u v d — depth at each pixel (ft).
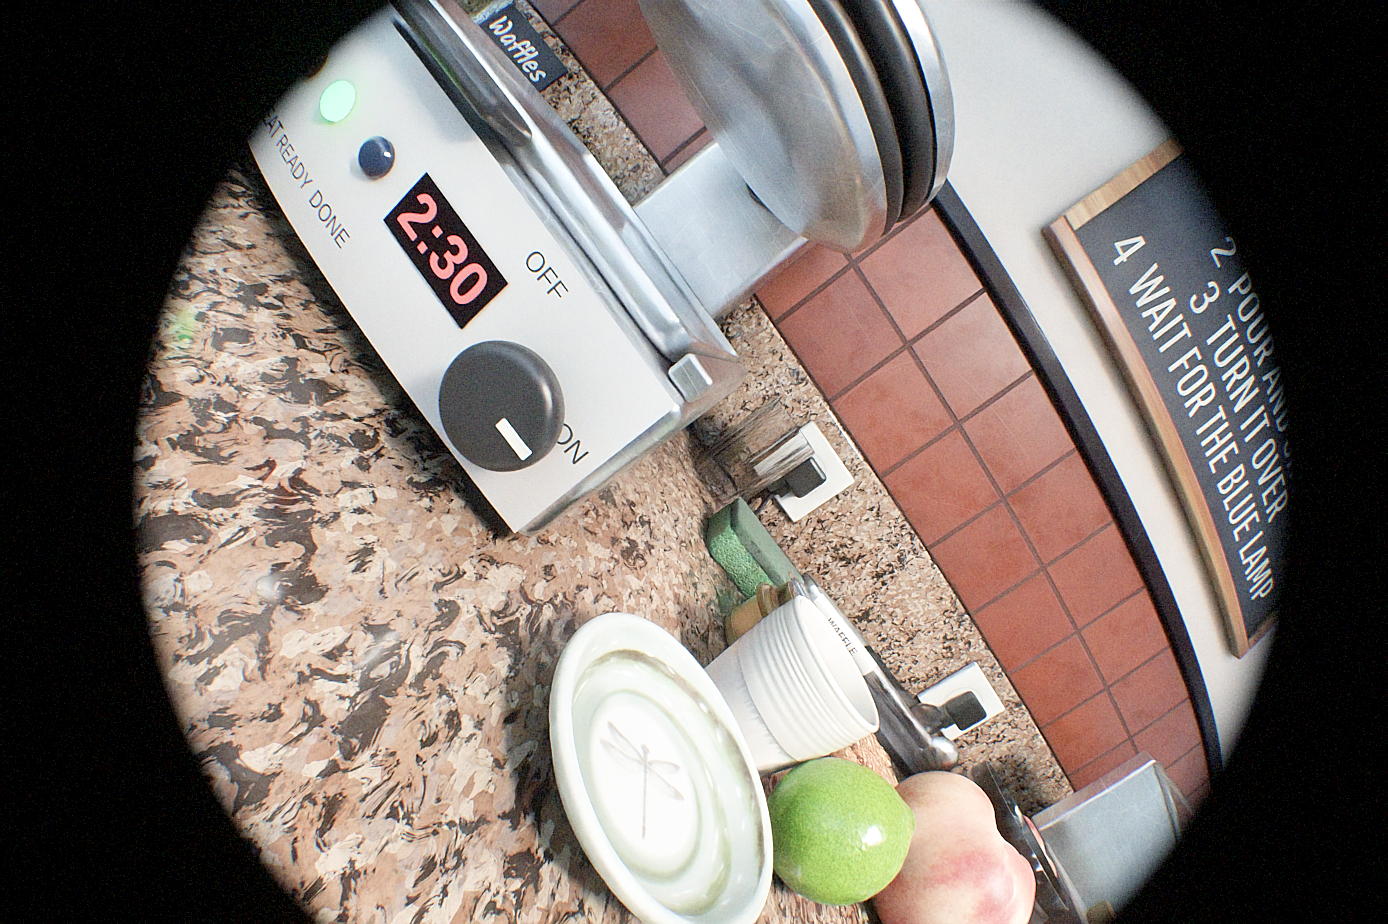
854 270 1.739
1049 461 1.816
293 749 0.266
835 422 1.824
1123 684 1.990
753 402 1.837
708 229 1.495
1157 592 1.850
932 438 1.845
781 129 0.704
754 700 0.649
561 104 1.657
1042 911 0.957
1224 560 1.780
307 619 0.323
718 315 1.582
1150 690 1.983
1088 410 1.790
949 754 1.534
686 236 1.506
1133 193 1.546
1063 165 1.600
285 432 0.390
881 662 1.693
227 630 0.269
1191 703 1.978
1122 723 2.033
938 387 1.800
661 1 0.709
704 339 1.085
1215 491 1.749
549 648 0.528
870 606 1.974
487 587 0.503
